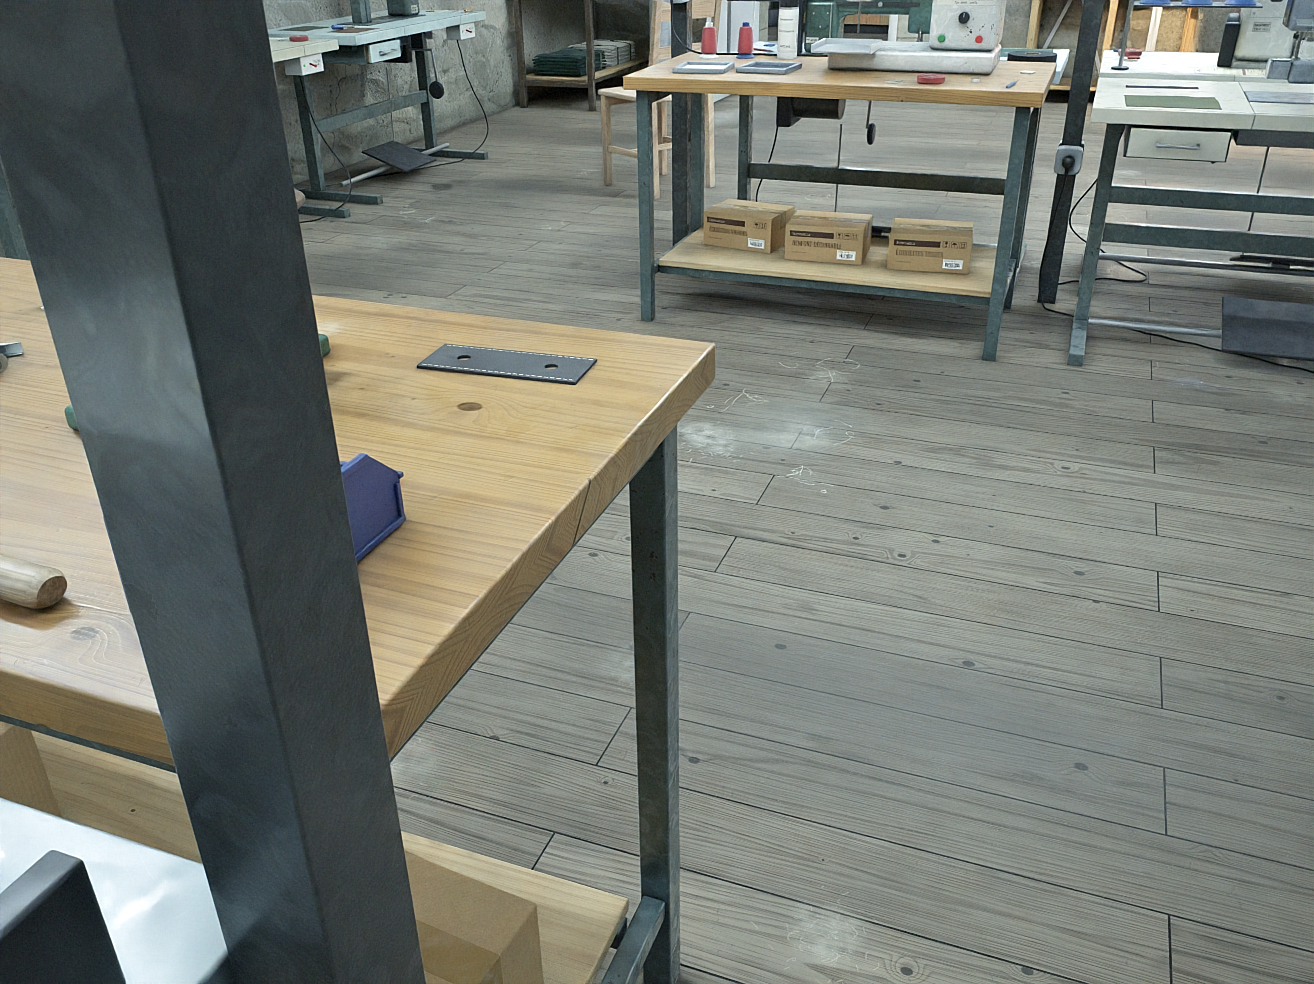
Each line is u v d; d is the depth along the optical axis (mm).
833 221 3705
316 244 4720
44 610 699
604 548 2484
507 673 2089
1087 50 3510
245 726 418
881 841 1705
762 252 3818
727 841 1710
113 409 366
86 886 468
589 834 1727
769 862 1672
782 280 3646
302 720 423
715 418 3091
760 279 3672
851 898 1610
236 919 483
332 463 416
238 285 354
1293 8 2968
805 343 3594
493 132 6911
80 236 337
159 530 385
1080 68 3539
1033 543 2474
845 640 2164
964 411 3105
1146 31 7455
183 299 334
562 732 1939
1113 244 4531
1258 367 3353
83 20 301
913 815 1752
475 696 2030
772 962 1516
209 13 325
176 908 541
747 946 1539
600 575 2385
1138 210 4998
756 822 1744
